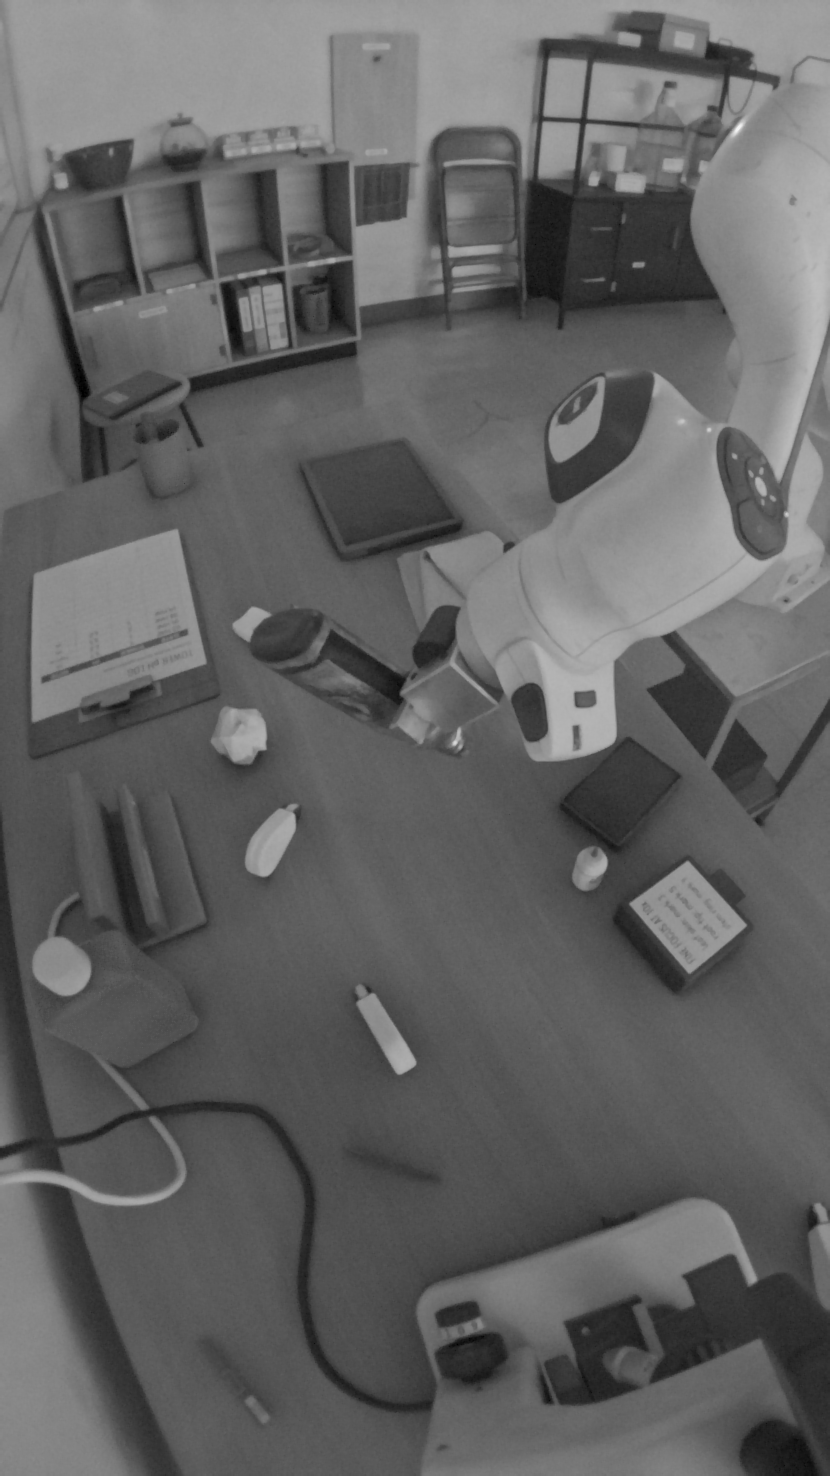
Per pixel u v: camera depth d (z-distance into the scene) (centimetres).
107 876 51.1
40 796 60.7
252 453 103.8
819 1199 44.3
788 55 311.8
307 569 86.5
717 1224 39.7
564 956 57.3
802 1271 40.5
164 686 71.4
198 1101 45.3
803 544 99.8
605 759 69.8
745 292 45.1
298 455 104.1
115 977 38.4
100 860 51.0
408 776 67.9
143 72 190.4
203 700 71.0
